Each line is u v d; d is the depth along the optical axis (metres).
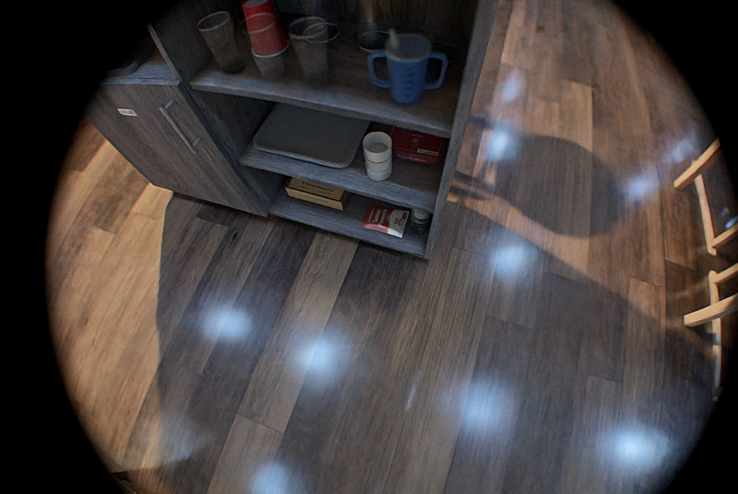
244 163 0.874
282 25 0.692
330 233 1.200
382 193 0.822
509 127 1.410
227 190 1.009
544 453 0.913
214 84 0.610
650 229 1.212
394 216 1.076
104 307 1.084
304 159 0.843
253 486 0.877
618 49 1.719
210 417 0.951
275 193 1.128
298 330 1.060
